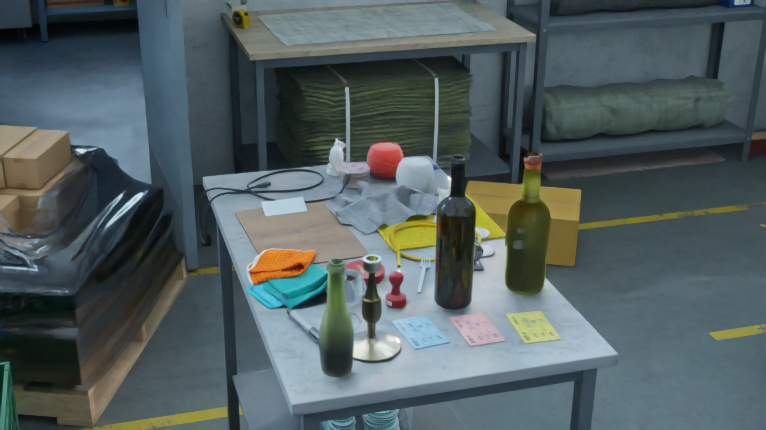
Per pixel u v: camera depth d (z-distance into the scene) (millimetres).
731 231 4248
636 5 4607
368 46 3888
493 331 1990
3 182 3264
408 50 3970
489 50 4065
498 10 4729
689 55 5102
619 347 3414
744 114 5327
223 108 4540
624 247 4101
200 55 4424
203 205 4432
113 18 7402
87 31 7094
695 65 5134
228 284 2771
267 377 2874
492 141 4976
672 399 3143
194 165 4602
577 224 3867
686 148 5096
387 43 3926
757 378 3254
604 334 3489
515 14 4637
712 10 4663
